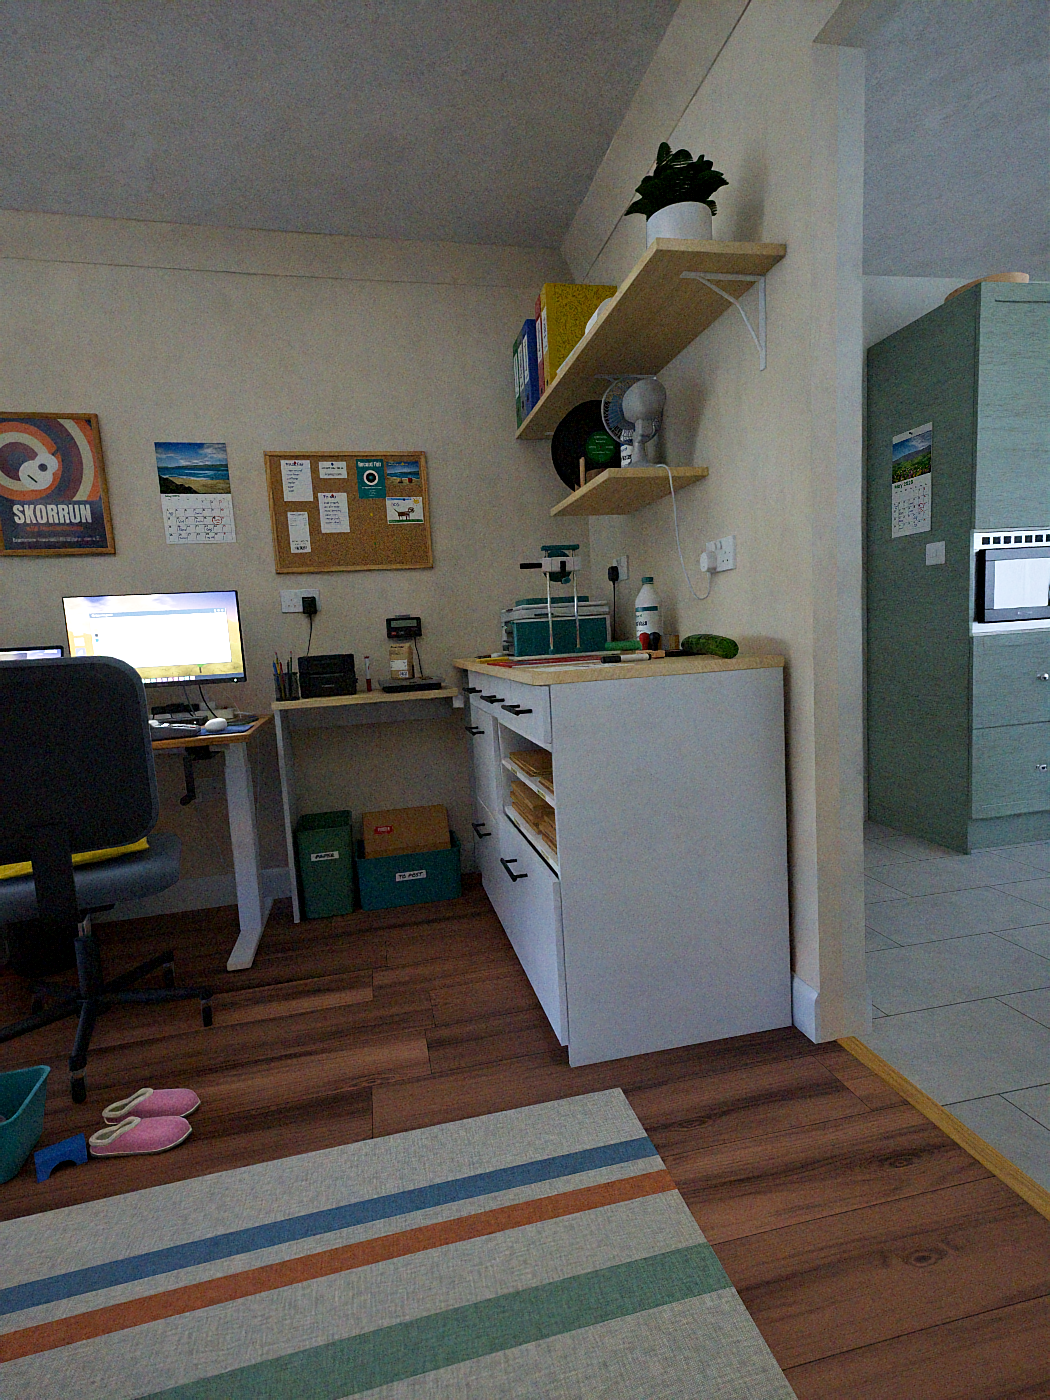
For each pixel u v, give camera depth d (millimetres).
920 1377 939
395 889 2624
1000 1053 1585
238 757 2377
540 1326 1024
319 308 2658
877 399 3116
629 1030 1632
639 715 1567
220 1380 983
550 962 1640
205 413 2608
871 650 3267
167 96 1909
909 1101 1440
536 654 2309
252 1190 1309
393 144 2123
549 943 1634
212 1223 1242
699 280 1629
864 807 3376
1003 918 2256
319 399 2687
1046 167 2468
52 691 1520
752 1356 969
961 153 2353
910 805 3113
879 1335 992
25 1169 1413
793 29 1477
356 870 2866
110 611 2384
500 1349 996
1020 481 2717
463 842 2967
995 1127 1365
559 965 1582
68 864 1568
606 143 2174
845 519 1542
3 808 1522
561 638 2320
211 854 2754
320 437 2699
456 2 1678
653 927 1622
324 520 2717
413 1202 1255
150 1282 1139
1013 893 2446
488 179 2305
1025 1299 1035
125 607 2393
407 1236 1187
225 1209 1270
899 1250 1117
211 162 2162
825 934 1629
